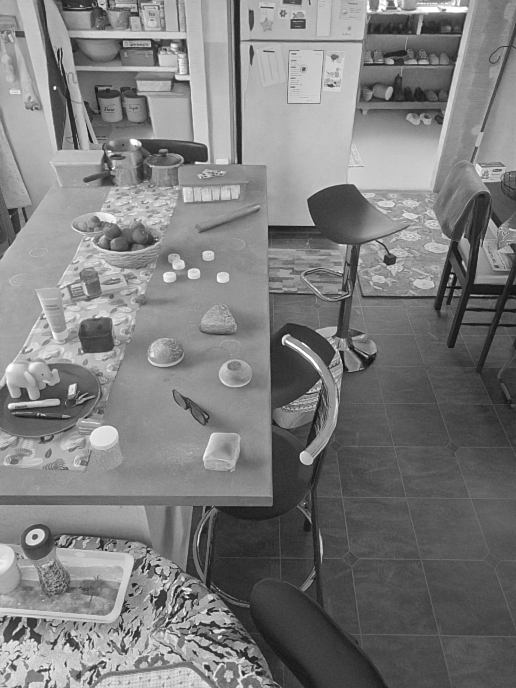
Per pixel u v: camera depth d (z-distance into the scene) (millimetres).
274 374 1997
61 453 1298
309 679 1131
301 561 2061
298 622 1077
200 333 1647
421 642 1847
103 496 1212
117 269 1917
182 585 1193
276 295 3395
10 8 2847
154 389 1464
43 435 1322
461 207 2540
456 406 2677
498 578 2018
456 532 2158
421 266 3644
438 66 5709
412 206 4323
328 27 3175
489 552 2095
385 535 2145
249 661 1083
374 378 2826
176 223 2181
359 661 990
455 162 4381
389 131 5650
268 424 1371
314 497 1616
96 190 2410
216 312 1659
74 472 1257
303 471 1600
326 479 2345
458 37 5805
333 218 2540
